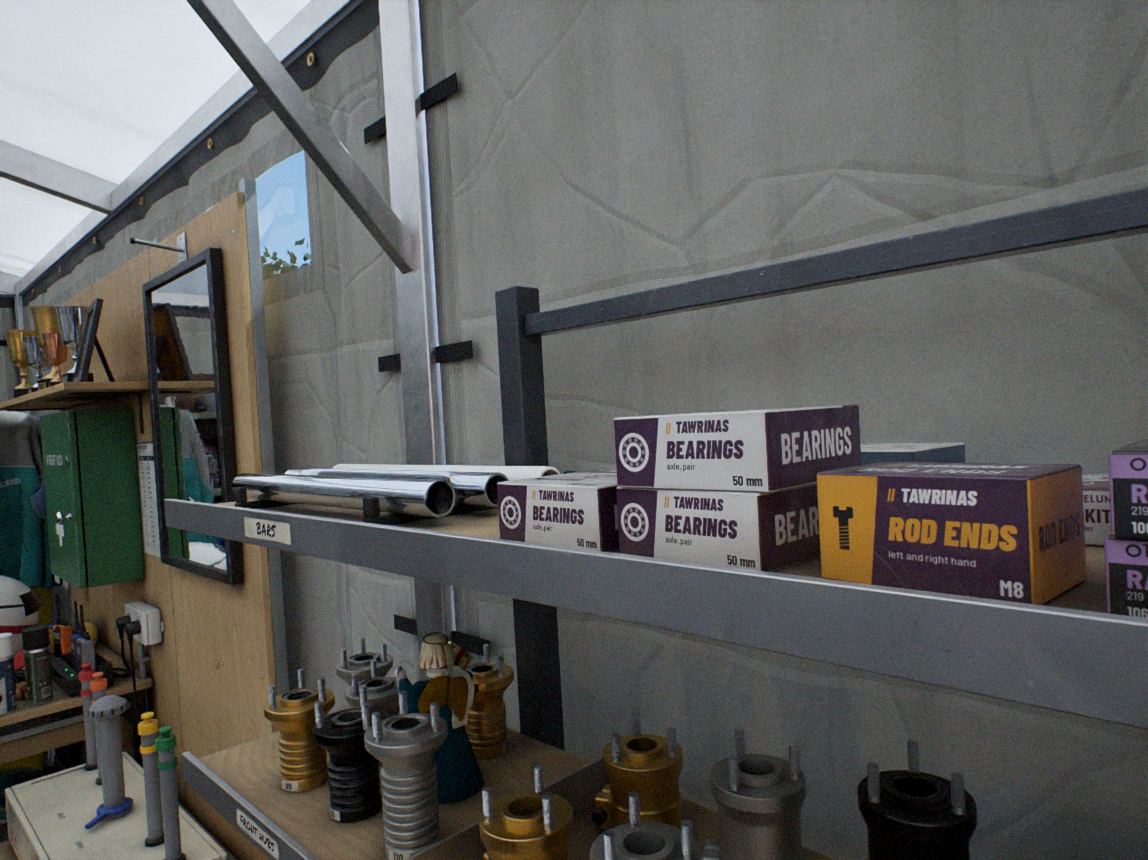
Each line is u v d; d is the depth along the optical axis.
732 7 0.756
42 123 1.983
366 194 1.092
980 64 0.610
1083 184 0.562
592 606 0.383
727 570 0.324
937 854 0.473
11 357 2.478
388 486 0.628
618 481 0.429
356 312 1.320
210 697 1.712
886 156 0.667
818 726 0.744
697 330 0.820
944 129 0.631
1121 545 0.259
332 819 0.737
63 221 2.710
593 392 0.942
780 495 0.373
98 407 2.281
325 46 1.338
